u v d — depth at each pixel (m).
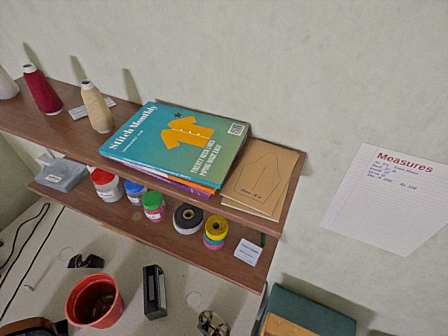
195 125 0.522
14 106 0.614
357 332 1.044
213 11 0.412
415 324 0.815
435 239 0.545
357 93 0.407
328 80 0.412
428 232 0.538
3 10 0.608
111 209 0.767
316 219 0.661
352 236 0.647
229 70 0.472
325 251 0.743
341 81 0.404
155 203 0.690
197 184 0.431
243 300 1.000
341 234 0.661
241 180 0.461
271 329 0.757
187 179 0.438
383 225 0.577
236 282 0.631
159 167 0.441
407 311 0.783
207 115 0.547
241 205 0.428
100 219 0.743
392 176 0.482
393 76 0.370
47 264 1.078
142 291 1.014
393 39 0.341
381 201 0.533
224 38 0.434
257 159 0.499
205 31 0.440
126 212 0.761
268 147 0.524
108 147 0.472
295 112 0.475
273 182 0.460
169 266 1.084
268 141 0.549
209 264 0.660
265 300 1.231
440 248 0.556
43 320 0.819
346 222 0.620
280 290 1.000
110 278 0.905
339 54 0.380
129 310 0.967
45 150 1.046
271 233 0.408
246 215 0.419
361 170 0.501
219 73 0.485
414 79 0.362
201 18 0.427
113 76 0.608
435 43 0.326
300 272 0.893
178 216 0.713
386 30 0.338
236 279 0.635
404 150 0.439
